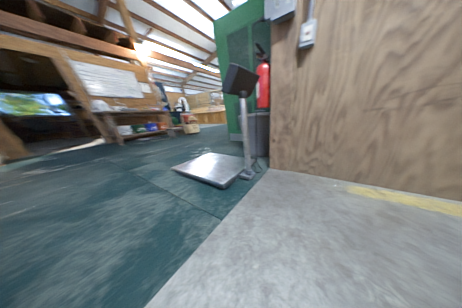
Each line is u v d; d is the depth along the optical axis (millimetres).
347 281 340
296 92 729
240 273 372
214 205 659
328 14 542
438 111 504
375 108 592
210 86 9314
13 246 502
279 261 395
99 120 2535
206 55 5792
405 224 489
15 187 999
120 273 390
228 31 1429
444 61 451
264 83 787
